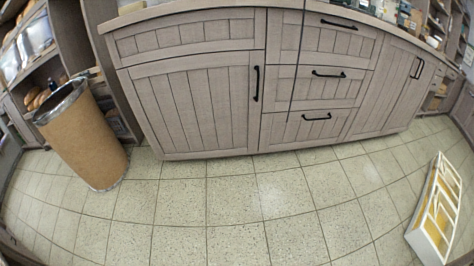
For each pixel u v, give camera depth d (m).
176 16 0.460
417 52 0.529
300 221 0.767
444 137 1.026
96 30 0.623
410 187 0.759
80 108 0.619
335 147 1.109
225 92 0.695
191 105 0.723
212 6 0.429
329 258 0.595
